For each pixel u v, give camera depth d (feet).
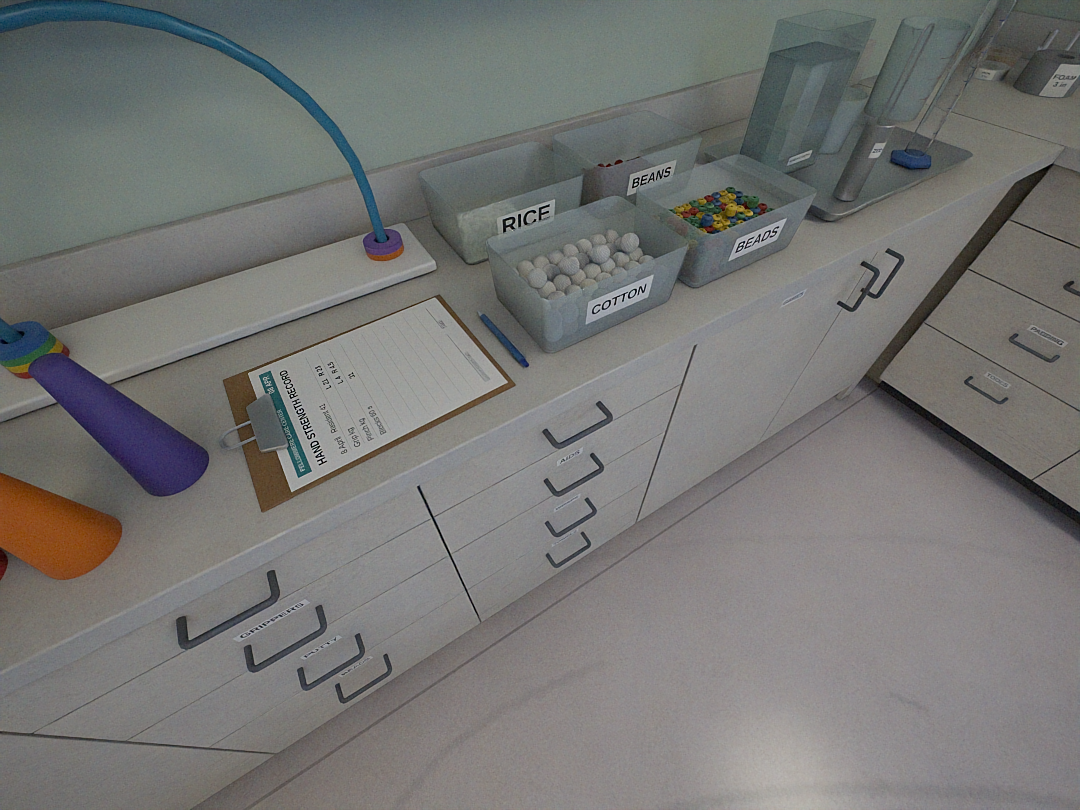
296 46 2.085
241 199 2.359
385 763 3.479
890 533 4.558
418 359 2.058
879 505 4.751
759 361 3.232
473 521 2.505
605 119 3.107
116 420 1.425
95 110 1.887
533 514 2.883
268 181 2.370
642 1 2.785
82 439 1.825
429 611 3.025
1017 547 4.447
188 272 2.388
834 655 3.887
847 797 3.311
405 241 2.579
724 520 4.675
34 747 1.780
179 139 2.082
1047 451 4.328
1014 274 4.002
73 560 1.438
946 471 4.991
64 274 2.126
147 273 2.295
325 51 2.151
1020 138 3.469
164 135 2.047
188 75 1.963
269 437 1.773
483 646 3.976
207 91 2.027
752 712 3.643
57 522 1.378
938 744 3.495
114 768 2.204
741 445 4.510
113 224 2.155
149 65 1.884
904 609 4.109
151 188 2.142
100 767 2.131
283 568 1.873
